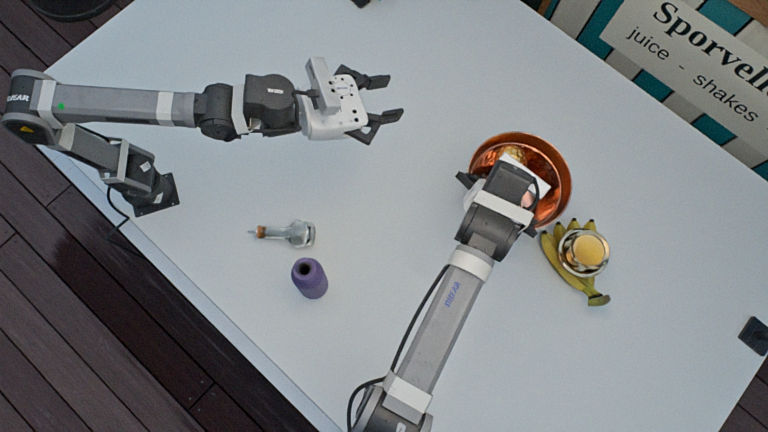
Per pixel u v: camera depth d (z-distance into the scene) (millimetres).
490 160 1125
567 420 1034
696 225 1161
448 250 1131
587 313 1098
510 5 1323
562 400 1045
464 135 1213
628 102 1249
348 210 1152
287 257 1118
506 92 1249
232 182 1165
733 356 1078
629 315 1099
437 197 1166
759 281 1127
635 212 1167
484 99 1242
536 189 764
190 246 1120
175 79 1238
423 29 1296
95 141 911
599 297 1034
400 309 1091
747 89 1241
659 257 1137
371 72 1256
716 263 1136
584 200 1172
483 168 1137
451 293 656
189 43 1268
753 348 1076
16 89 738
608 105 1245
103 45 1261
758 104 1250
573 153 1206
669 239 1150
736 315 1104
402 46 1280
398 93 1241
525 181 702
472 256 659
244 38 1276
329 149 1194
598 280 1119
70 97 746
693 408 1046
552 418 1035
